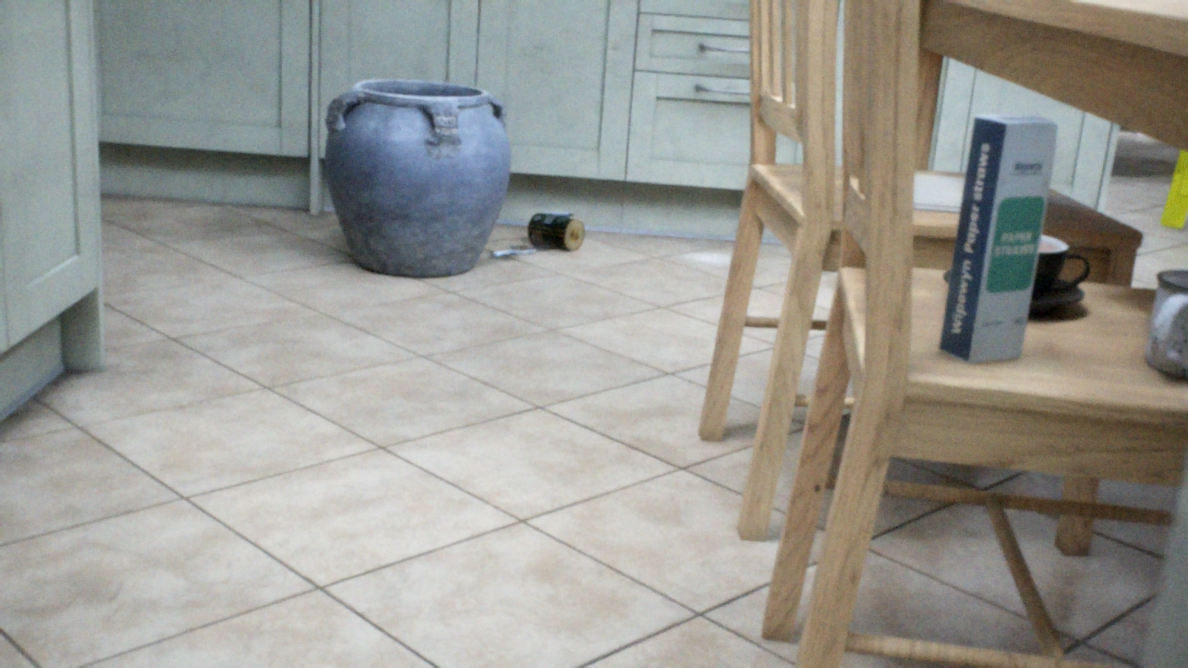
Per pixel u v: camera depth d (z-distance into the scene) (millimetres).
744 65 3489
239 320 2671
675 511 1945
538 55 3495
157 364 2390
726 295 2168
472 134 2981
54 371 2286
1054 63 1505
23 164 1973
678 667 1537
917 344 1210
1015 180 1126
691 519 1923
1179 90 1177
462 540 1811
